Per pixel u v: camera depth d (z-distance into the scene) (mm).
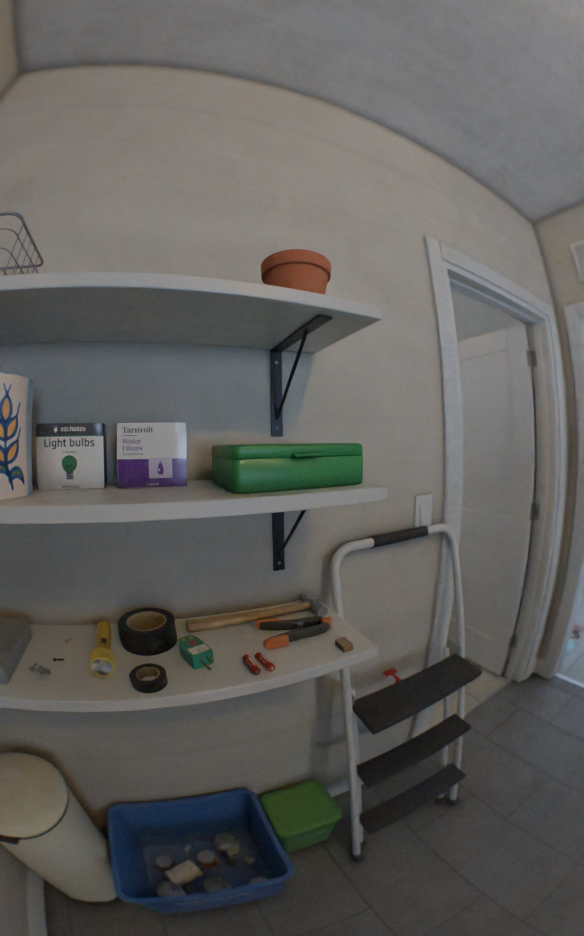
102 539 621
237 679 475
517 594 1448
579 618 1779
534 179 1026
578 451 1325
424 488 948
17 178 492
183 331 605
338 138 849
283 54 604
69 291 378
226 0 354
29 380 422
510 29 296
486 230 1146
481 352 1713
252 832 658
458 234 1056
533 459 1441
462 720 778
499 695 1290
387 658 914
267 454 516
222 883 415
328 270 597
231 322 572
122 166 602
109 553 626
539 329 1367
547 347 1338
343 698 701
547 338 1331
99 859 320
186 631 625
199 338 655
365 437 863
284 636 584
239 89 707
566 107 525
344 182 851
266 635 624
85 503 393
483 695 1328
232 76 694
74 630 562
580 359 1280
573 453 1364
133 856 421
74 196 564
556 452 1332
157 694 415
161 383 670
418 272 953
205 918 257
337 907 319
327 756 842
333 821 615
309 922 262
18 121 450
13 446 388
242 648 573
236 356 732
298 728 797
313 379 805
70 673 421
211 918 260
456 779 682
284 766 780
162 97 616
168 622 577
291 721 788
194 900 279
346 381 841
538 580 1374
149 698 403
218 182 702
